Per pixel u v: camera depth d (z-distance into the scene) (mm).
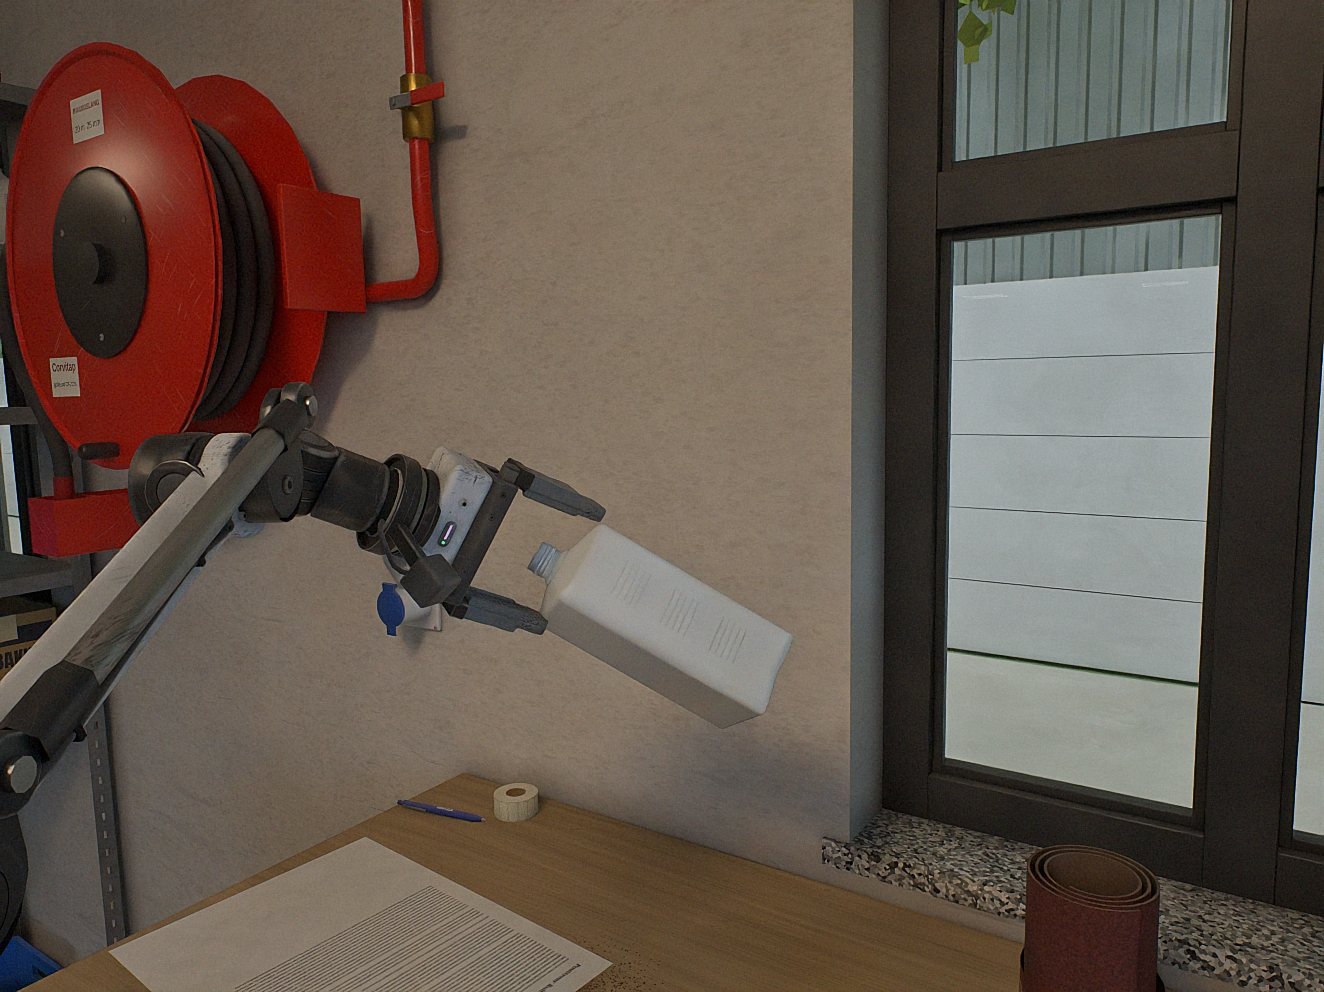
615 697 1180
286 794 1622
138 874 1968
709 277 1038
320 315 1321
